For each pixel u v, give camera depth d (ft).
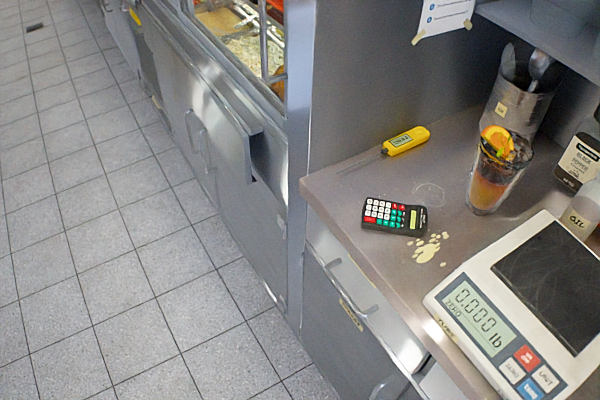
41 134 7.543
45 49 9.780
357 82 2.339
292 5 2.012
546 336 1.712
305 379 4.719
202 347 4.949
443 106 2.973
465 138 2.927
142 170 6.907
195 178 6.795
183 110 5.214
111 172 6.872
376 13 2.064
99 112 7.970
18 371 4.613
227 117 3.136
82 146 7.306
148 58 6.145
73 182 6.714
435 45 2.471
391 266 2.221
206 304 5.332
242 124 3.081
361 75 2.317
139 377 4.672
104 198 6.489
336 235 2.476
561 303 1.781
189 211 6.340
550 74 2.586
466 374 1.830
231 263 5.748
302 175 2.740
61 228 6.080
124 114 7.917
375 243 2.319
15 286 5.392
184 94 4.079
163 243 5.945
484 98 3.215
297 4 1.969
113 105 8.116
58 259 5.713
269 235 3.967
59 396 4.457
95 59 9.346
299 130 2.515
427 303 1.987
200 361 4.833
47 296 5.317
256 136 3.217
